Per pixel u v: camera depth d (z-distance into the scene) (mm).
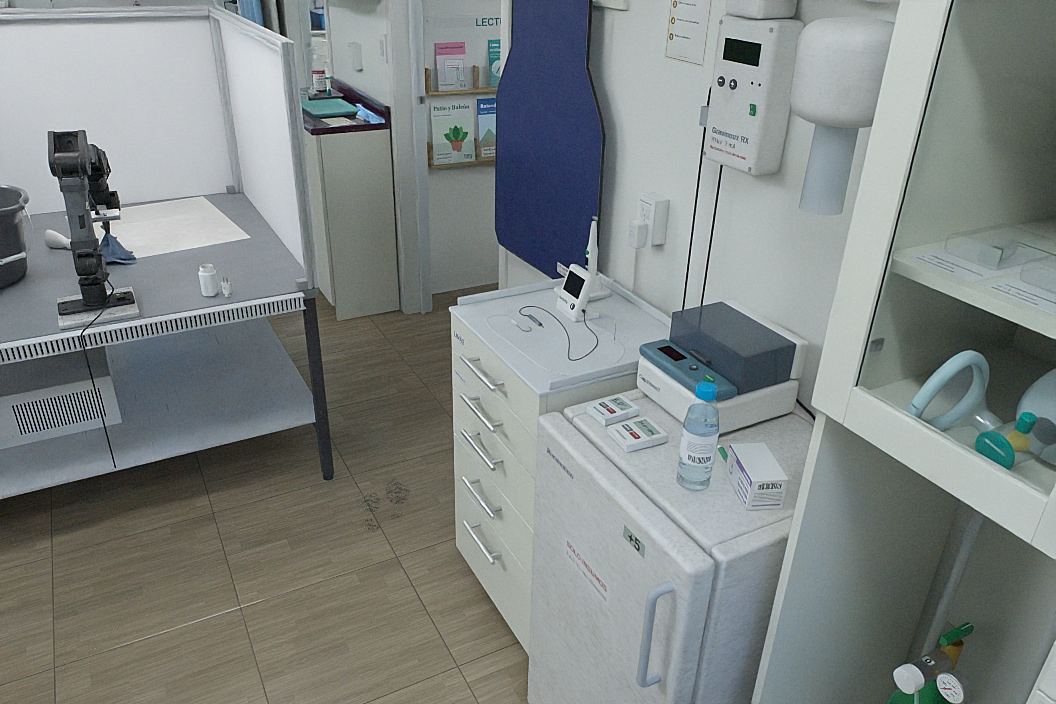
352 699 1952
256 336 3141
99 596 2227
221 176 3170
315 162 3490
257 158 2810
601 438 1477
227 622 2156
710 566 1194
